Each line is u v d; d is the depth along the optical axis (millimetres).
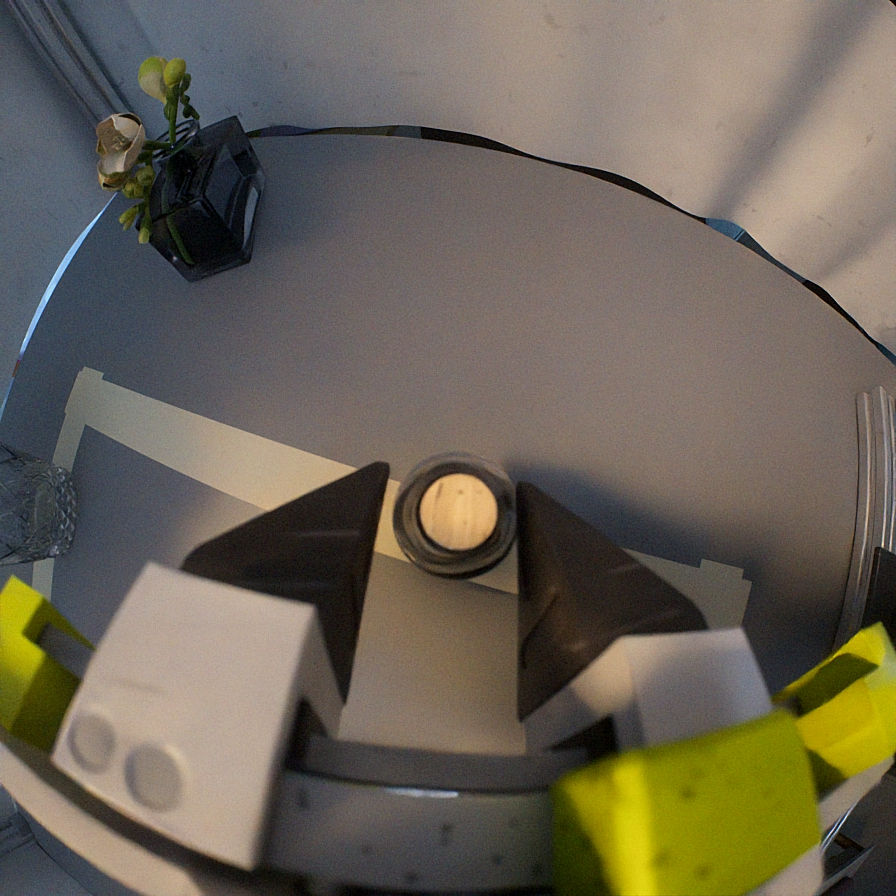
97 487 178
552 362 185
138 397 188
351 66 168
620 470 175
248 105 207
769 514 167
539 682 58
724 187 172
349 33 138
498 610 164
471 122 211
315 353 189
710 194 183
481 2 107
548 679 54
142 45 108
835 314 194
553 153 209
